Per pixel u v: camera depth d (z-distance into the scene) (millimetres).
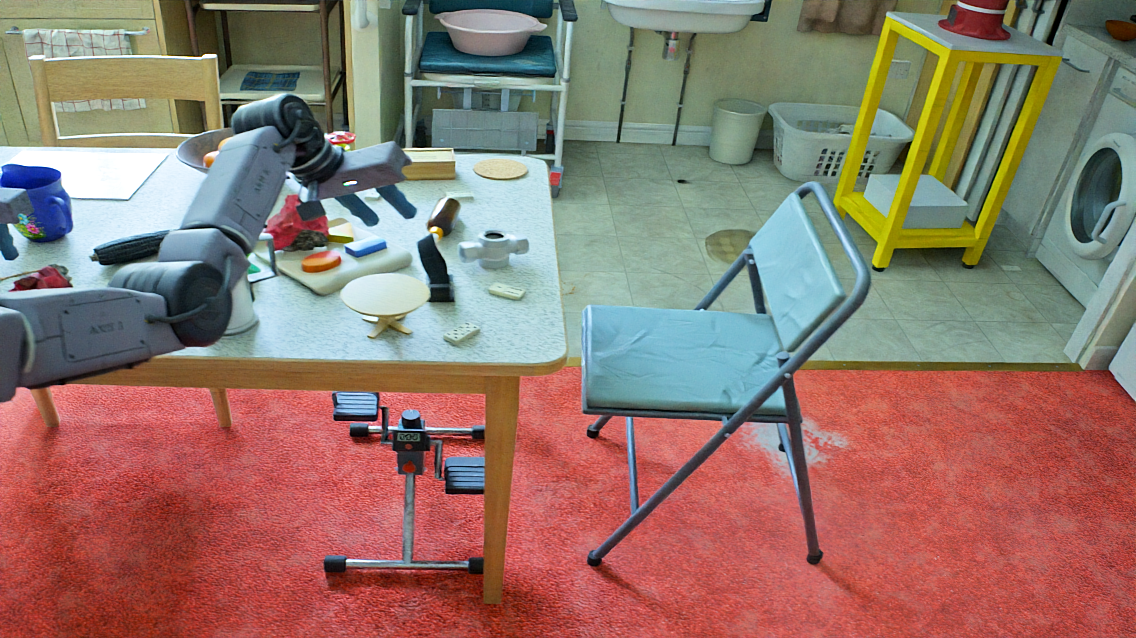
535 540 1851
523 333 1289
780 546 1879
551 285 1407
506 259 1441
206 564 1720
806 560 1848
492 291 1370
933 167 3147
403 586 1719
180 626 1588
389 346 1239
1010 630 1708
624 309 1832
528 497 1958
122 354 769
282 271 1372
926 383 2425
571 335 2505
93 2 2681
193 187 1619
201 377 1282
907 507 2002
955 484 2078
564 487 1993
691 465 1610
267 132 1012
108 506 1826
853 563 1847
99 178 1620
